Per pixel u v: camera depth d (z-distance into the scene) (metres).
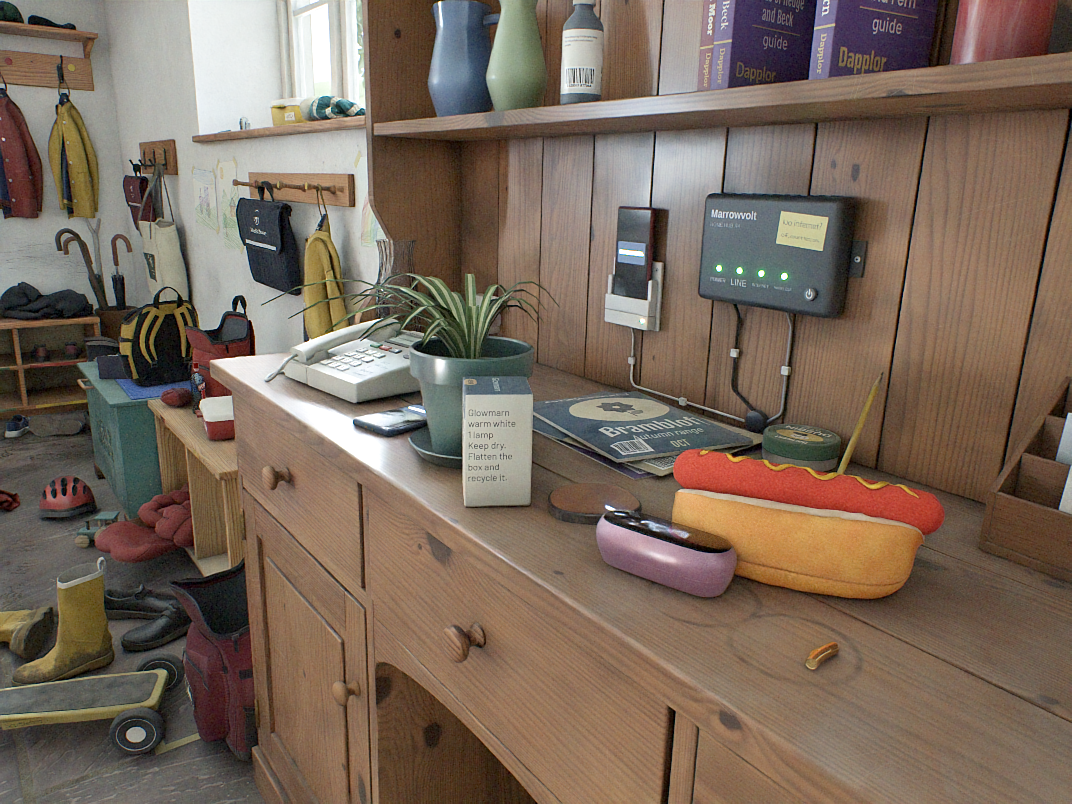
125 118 3.974
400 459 0.892
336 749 1.189
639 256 1.127
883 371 0.874
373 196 1.414
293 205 2.319
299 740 1.340
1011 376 0.769
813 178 0.910
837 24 0.703
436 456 0.858
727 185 1.009
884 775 0.428
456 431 0.864
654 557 0.612
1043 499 0.685
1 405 3.880
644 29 1.085
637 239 1.126
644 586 0.622
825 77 0.716
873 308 0.873
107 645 1.948
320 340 1.220
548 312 1.346
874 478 0.873
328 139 2.057
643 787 0.599
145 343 2.658
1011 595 0.625
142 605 2.154
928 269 0.819
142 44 3.485
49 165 4.022
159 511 2.476
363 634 1.028
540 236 1.336
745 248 0.956
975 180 0.771
